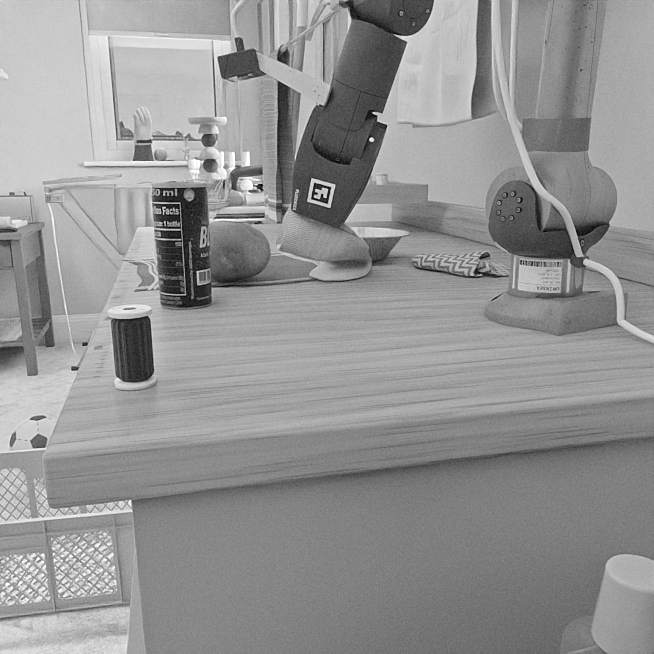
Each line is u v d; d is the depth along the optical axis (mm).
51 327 3725
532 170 515
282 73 682
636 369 445
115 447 328
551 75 528
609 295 553
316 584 387
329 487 373
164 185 600
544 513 416
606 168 854
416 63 1043
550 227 529
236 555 369
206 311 624
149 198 3281
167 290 628
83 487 327
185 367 453
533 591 430
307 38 1829
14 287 3696
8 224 3190
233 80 707
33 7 3385
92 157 3629
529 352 486
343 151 703
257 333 543
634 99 795
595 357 473
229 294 704
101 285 3810
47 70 3471
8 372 3301
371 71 675
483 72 890
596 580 441
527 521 414
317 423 355
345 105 687
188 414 369
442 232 1292
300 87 684
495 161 1139
